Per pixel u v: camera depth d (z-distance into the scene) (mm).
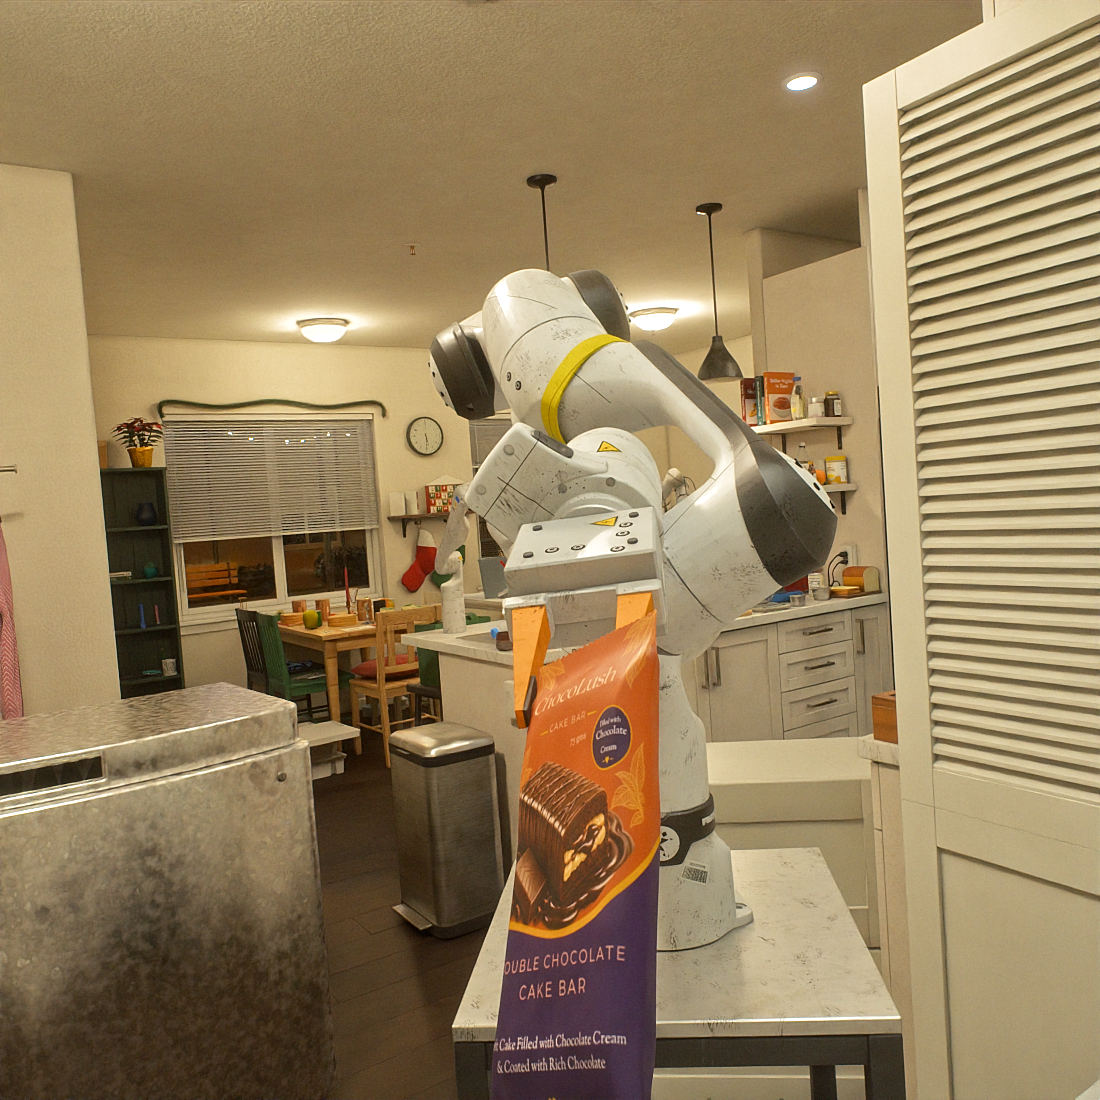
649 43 2678
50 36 2418
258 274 4819
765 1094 2097
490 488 599
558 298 840
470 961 2926
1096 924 1235
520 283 860
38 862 1836
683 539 670
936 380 1366
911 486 1408
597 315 954
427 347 7236
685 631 684
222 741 2088
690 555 665
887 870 1777
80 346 3335
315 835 2237
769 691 3772
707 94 3044
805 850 1218
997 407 1290
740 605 679
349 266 4790
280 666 5618
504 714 3258
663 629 514
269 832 2132
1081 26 1157
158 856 1964
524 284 857
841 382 4281
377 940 3118
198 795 2019
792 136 3456
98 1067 1894
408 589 7144
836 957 935
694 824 987
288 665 6147
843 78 2997
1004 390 1274
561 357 793
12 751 1936
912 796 1454
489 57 2694
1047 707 1271
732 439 693
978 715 1359
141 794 1943
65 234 3309
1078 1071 1273
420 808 3116
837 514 4364
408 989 2780
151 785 1957
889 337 1419
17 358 3226
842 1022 827
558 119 3158
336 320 5994
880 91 1396
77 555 3329
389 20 2456
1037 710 1278
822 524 654
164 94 2780
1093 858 1223
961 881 1402
